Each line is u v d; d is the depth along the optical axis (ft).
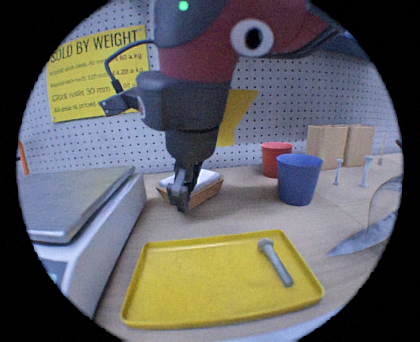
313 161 1.105
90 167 1.746
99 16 1.289
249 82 1.619
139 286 0.580
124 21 1.343
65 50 1.335
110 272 0.599
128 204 0.852
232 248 0.748
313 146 1.604
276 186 1.351
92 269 0.494
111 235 0.651
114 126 1.639
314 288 0.516
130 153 1.739
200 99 0.551
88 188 0.743
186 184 0.892
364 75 1.664
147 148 1.739
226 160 1.854
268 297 0.519
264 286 0.560
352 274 0.553
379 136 1.930
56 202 0.617
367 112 1.812
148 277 0.619
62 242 0.445
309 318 0.437
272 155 1.423
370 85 1.706
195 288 0.572
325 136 1.486
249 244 0.764
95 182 0.811
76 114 1.548
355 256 0.632
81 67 1.416
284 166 1.021
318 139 1.520
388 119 1.865
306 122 1.794
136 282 0.587
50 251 0.440
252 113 1.718
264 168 1.541
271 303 0.497
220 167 1.874
